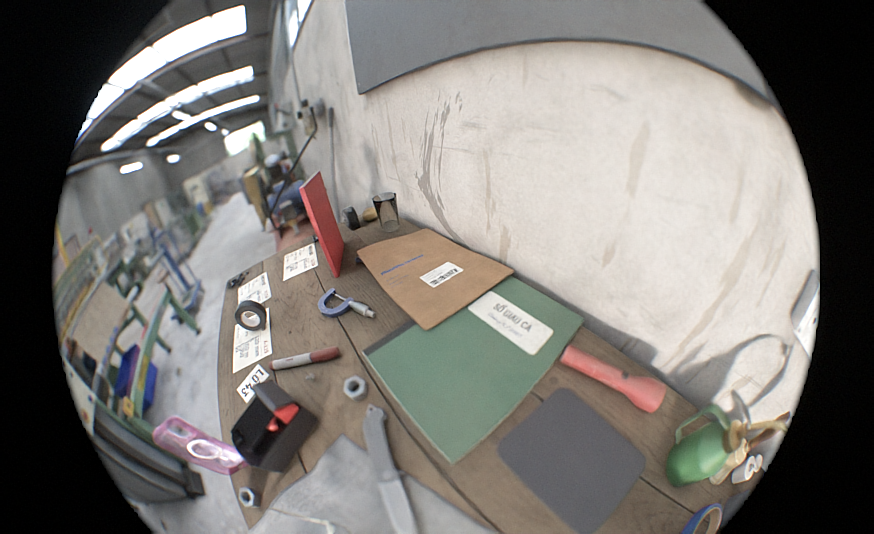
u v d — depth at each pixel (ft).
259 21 4.280
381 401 0.929
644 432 0.584
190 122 13.800
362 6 0.996
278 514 0.450
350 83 1.975
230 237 11.068
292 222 3.783
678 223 0.547
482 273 1.448
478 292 1.307
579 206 0.913
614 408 0.725
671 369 0.722
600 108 0.596
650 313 0.784
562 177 0.913
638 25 0.211
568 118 0.731
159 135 9.545
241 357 1.122
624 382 0.722
